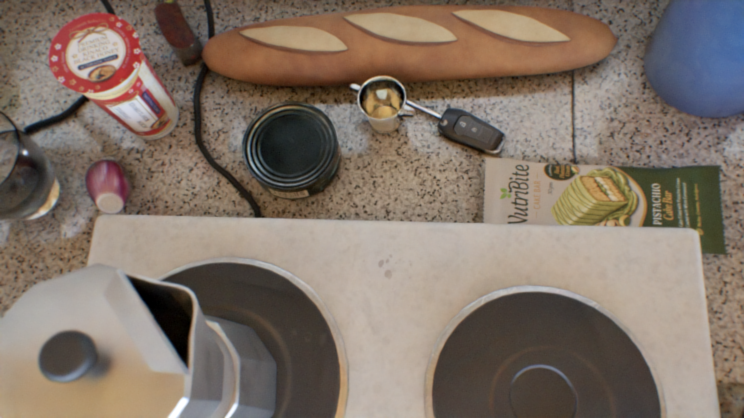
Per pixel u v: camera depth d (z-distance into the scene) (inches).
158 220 21.31
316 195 24.30
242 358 16.81
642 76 24.62
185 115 25.64
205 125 25.46
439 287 19.97
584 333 18.89
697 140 23.77
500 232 20.32
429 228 20.53
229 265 20.28
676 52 22.04
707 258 22.58
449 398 18.67
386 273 20.22
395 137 24.71
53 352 11.64
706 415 18.46
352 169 24.48
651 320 19.25
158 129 24.82
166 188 24.83
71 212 24.83
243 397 16.70
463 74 24.27
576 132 24.20
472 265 20.09
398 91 23.66
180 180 24.88
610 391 18.42
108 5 24.97
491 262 20.07
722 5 19.23
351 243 20.58
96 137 25.64
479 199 23.77
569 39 23.61
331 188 24.33
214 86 25.91
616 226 20.31
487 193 23.16
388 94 24.24
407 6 24.66
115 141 25.54
